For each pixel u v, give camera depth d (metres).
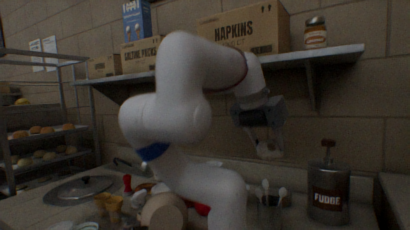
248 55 0.474
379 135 0.773
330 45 0.815
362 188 0.803
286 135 0.940
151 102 0.321
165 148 0.418
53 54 1.293
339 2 0.785
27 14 2.014
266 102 0.508
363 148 0.802
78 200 0.953
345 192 0.678
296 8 0.859
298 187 0.921
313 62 0.712
